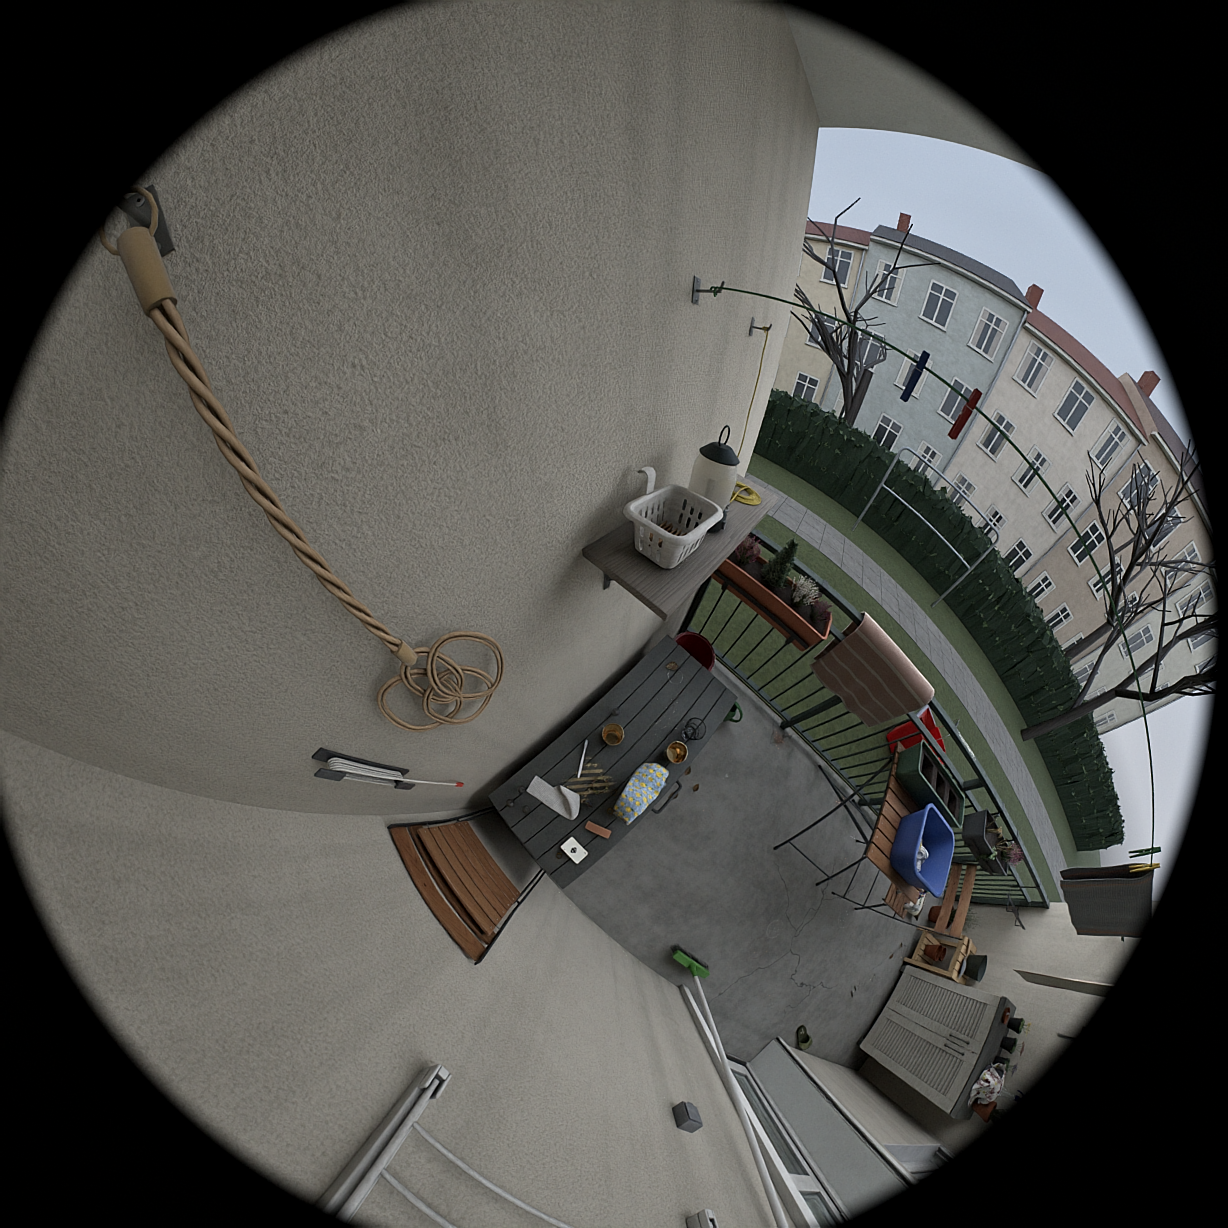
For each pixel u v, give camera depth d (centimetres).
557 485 32.7
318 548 14.7
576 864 69.0
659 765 81.5
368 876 26.7
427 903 33.3
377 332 7.7
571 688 88.7
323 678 20.7
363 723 29.1
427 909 32.2
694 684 107.4
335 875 19.8
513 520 31.5
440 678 34.4
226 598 7.8
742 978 50.3
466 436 19.9
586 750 93.5
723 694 104.1
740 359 36.5
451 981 18.0
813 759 125.3
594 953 58.4
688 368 31.1
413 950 19.4
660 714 100.8
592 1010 27.0
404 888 32.4
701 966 57.9
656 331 22.6
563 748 93.9
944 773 36.7
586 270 12.3
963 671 131.7
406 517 20.7
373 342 8.1
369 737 31.4
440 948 24.4
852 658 76.4
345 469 13.2
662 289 17.3
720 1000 43.2
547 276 11.4
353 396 10.0
